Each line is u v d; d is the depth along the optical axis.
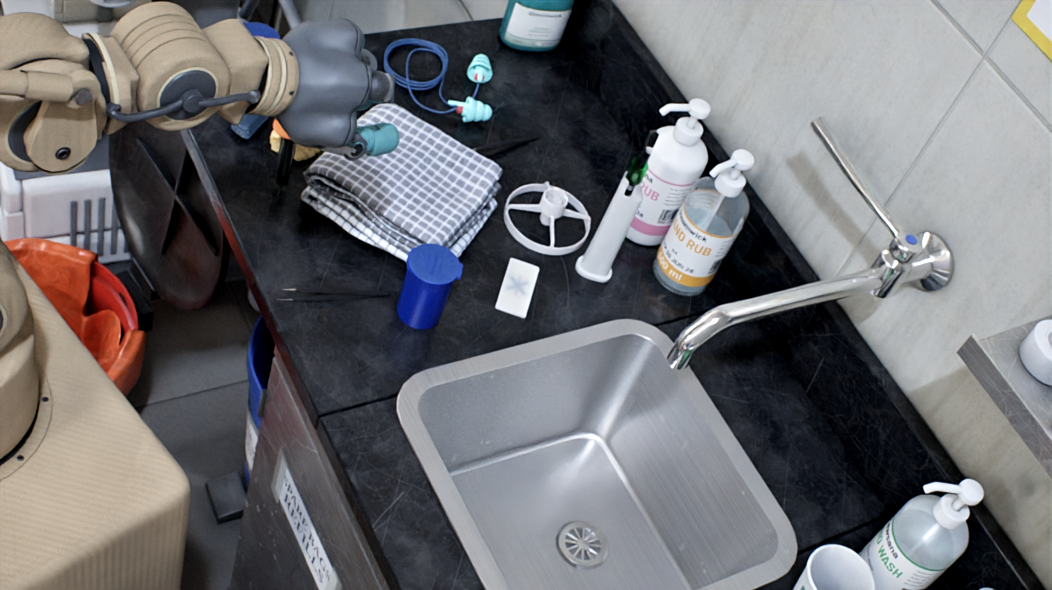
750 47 1.427
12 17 0.844
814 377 1.415
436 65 1.615
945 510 1.162
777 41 1.387
